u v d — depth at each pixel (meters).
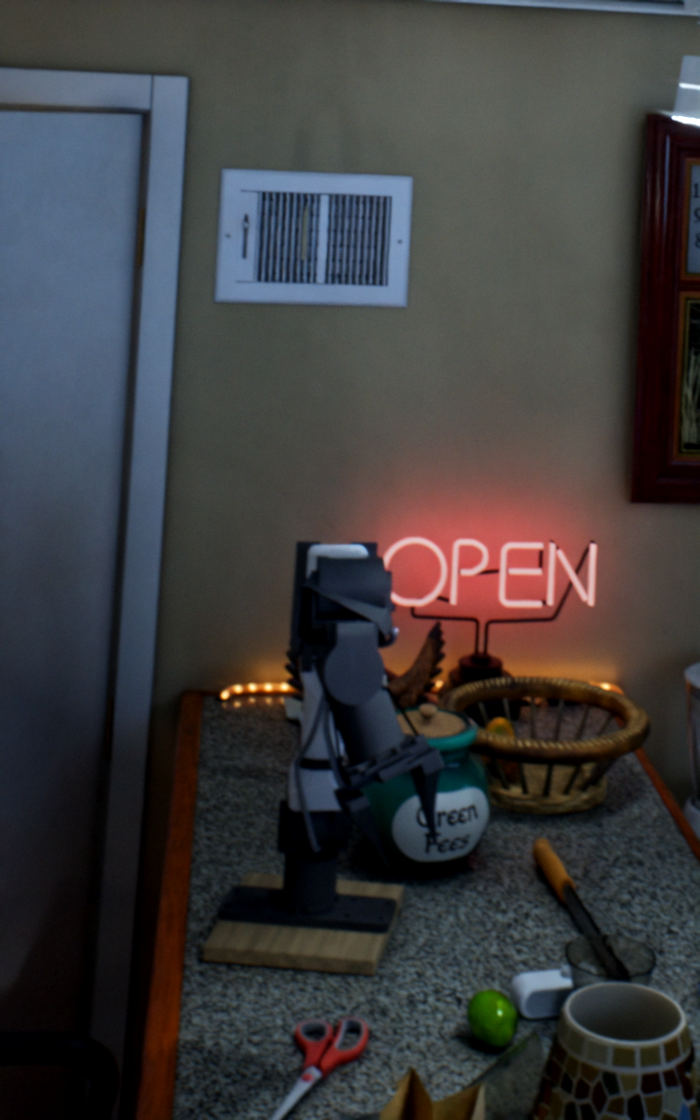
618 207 3.125
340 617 1.833
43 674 2.814
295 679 2.602
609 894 2.330
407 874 2.352
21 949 2.806
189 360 3.014
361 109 3.061
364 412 3.056
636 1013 1.390
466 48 3.088
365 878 2.340
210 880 2.319
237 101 3.030
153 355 2.992
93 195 2.875
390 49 3.069
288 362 3.038
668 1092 1.302
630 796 2.651
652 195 3.069
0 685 2.712
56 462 2.815
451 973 2.108
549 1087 1.326
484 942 2.185
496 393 3.090
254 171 3.029
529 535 3.096
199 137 3.020
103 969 2.973
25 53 2.980
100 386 2.919
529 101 3.104
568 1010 1.343
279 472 3.034
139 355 2.989
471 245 3.086
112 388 2.953
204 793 2.591
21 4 2.980
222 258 3.018
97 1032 2.971
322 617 1.830
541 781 2.655
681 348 3.086
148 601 2.988
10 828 2.759
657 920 2.267
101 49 2.998
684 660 3.134
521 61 3.102
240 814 2.523
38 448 2.768
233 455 3.024
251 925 2.164
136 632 2.984
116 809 2.978
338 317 3.051
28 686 2.779
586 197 3.117
